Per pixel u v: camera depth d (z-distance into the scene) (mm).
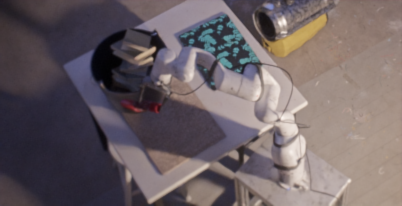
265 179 3353
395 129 4128
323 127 4138
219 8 3706
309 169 3331
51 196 3893
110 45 3346
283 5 4193
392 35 4523
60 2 4689
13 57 4433
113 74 3432
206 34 3603
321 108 4212
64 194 3900
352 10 4642
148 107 3018
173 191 3908
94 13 4634
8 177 3960
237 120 3317
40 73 4363
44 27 4569
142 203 3868
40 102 4242
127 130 3288
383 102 4235
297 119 4169
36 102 4242
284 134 3006
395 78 4333
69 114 4193
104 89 3147
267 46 4369
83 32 4544
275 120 2903
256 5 4669
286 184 3326
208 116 3325
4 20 4603
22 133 4121
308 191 3317
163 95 3379
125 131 3285
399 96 4259
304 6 4252
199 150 3222
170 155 3208
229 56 3524
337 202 3499
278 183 3341
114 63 3412
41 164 4005
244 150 4052
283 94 3399
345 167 3989
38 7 4665
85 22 4591
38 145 4075
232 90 2840
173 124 3301
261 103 2915
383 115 4183
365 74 4351
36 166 3998
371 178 3949
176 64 2805
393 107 4215
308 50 4457
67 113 4197
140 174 3159
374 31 4542
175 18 3669
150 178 3148
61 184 3934
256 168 3387
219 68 2854
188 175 3156
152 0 4696
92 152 4048
